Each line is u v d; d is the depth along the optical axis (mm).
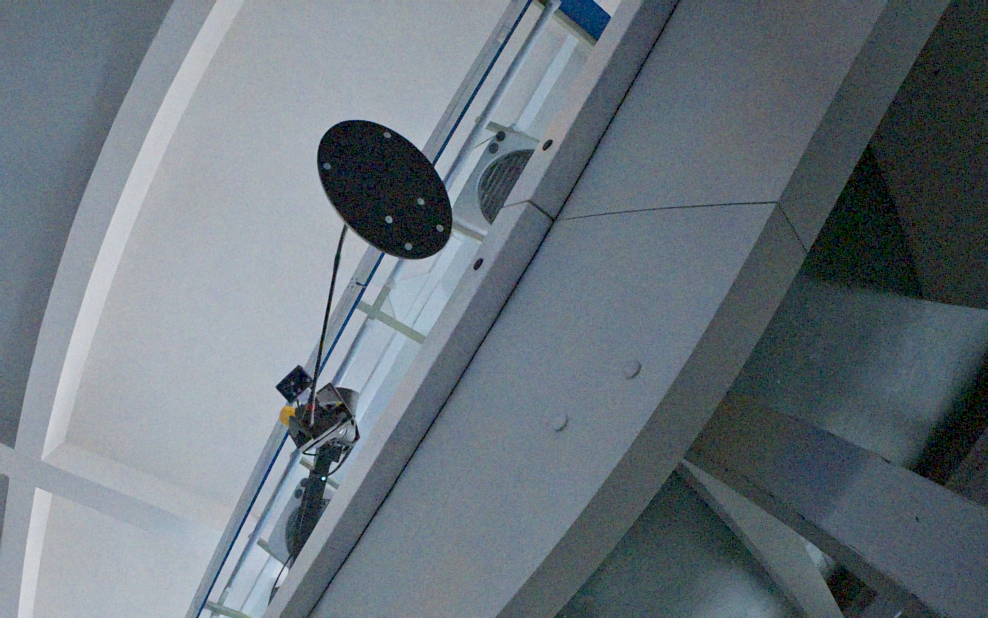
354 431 872
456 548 196
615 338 137
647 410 117
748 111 81
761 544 278
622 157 147
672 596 356
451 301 245
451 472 222
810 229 77
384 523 276
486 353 227
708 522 311
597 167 166
